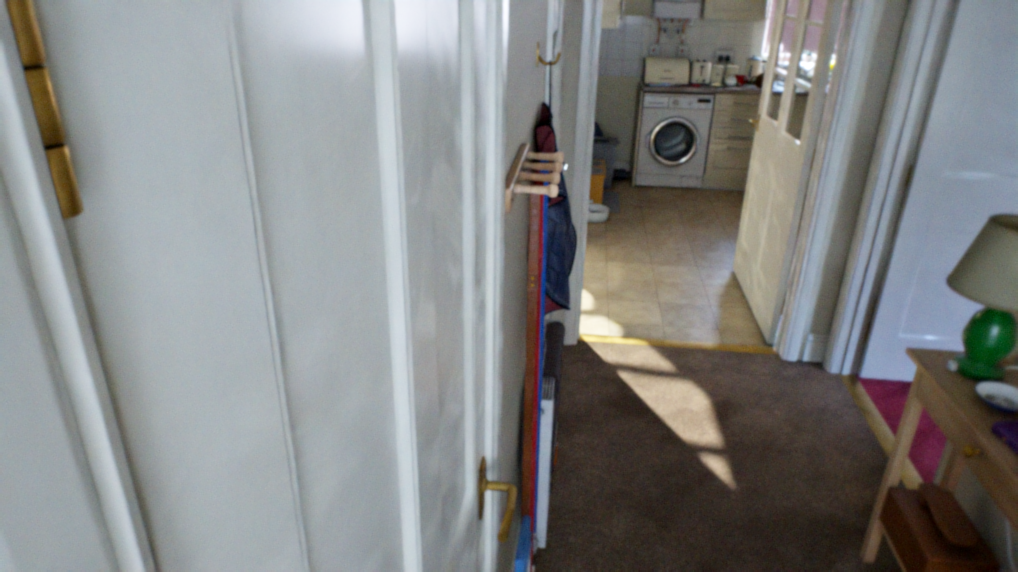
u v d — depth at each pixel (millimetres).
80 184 199
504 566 1828
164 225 240
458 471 1022
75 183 184
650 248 4981
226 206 282
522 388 2079
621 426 3026
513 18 1234
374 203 524
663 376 3405
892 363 3348
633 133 6671
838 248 3307
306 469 421
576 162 3273
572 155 3281
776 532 2464
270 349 331
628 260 4768
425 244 652
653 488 2665
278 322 367
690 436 2967
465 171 895
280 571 360
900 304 3221
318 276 420
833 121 3064
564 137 3251
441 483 886
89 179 202
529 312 1360
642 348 3655
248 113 320
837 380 3393
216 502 289
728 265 4711
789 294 3484
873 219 3118
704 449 2888
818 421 3080
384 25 496
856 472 2767
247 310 305
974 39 2736
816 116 3193
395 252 569
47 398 168
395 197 551
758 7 5900
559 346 2230
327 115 418
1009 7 2687
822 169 3156
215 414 283
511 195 1220
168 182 241
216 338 280
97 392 193
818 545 2410
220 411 287
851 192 3191
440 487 824
